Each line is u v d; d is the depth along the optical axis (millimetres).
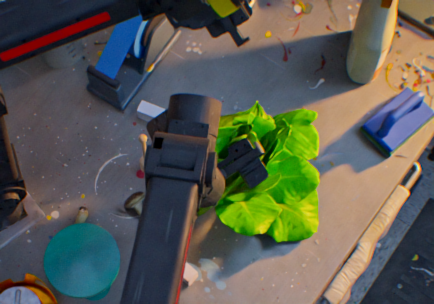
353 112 1311
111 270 1085
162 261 800
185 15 883
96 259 1091
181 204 836
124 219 1273
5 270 1257
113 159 1306
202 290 1232
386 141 1269
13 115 1339
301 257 1240
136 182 1292
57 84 1353
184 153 866
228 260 1244
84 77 1355
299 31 1362
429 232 2147
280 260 1240
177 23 923
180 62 1355
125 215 1275
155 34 1286
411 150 1286
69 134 1323
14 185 1152
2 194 1155
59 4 845
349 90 1324
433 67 1329
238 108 1323
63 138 1322
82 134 1322
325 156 1290
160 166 868
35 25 843
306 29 1363
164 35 1322
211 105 944
